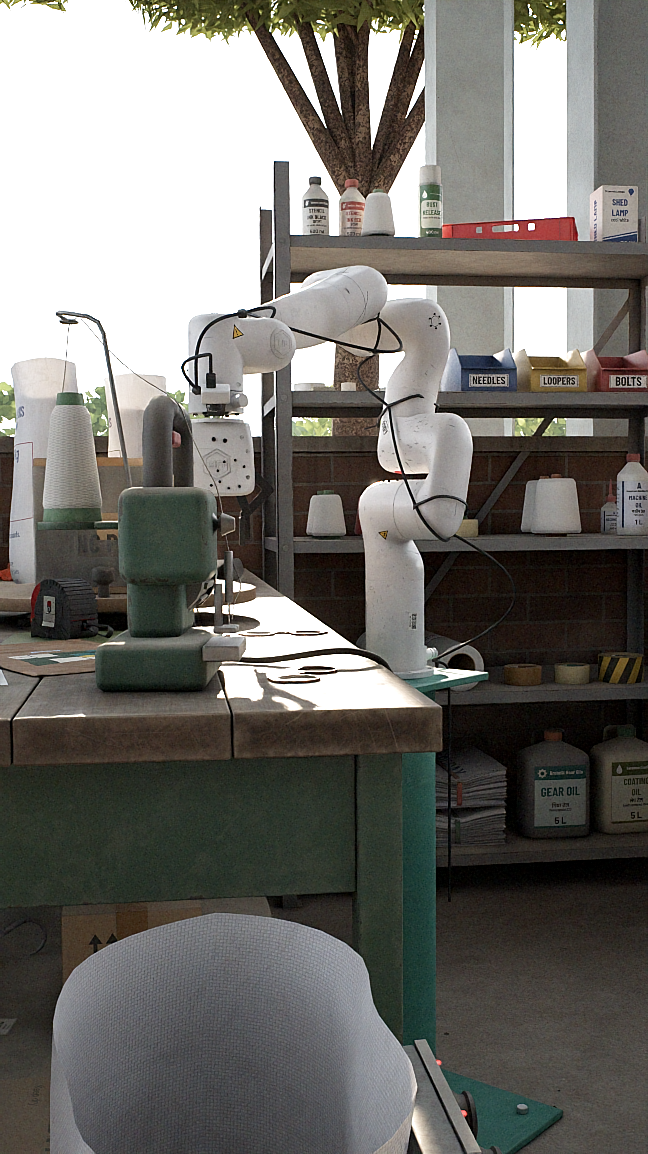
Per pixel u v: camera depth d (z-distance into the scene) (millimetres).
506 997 2578
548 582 3744
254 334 1656
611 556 3766
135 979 852
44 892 1047
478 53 6521
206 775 1060
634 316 3715
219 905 2576
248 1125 878
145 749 1014
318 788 1074
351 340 1998
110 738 1009
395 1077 659
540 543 3210
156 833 1057
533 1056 2297
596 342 4111
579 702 3779
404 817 1946
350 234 3206
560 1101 2121
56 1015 739
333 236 3091
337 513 3196
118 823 1052
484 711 3740
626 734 3443
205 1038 879
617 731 3468
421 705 1050
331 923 3052
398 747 1042
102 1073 834
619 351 4263
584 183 4165
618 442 3732
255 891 1072
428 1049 1215
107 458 1779
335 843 1079
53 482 1225
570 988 2623
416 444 1921
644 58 4215
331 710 1033
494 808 3413
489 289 6603
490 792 3320
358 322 1854
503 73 6545
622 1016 2475
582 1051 2316
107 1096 840
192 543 1117
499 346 6629
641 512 3347
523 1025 2437
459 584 3707
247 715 1023
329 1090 836
